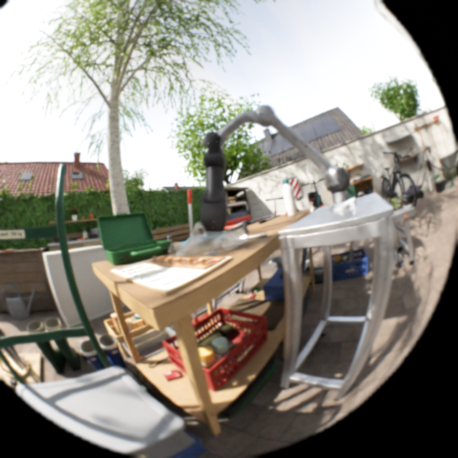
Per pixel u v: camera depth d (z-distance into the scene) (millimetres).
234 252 470
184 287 272
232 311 758
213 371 357
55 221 2178
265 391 329
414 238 582
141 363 527
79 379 173
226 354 445
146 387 332
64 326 947
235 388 323
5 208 1498
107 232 747
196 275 307
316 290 1074
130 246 743
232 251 490
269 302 935
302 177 3917
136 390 194
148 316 212
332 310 711
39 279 1235
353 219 256
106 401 128
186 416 247
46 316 1022
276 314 766
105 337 625
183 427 85
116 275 396
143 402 155
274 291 960
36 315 959
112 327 955
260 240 546
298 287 382
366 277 788
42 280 1260
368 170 2510
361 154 2623
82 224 2523
